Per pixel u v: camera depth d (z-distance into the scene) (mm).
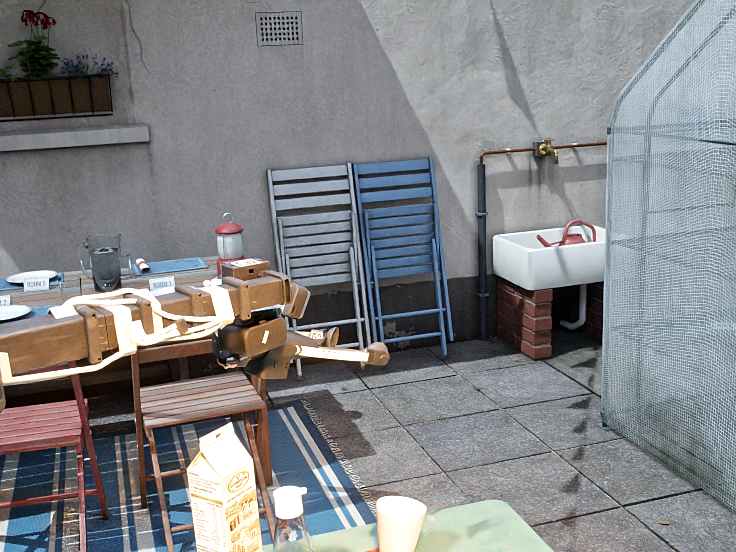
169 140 4123
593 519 2940
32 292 3275
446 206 4630
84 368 925
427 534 1519
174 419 2775
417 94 4444
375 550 1475
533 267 4336
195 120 4139
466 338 4843
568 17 4602
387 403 4007
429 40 4400
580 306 4721
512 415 3812
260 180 4297
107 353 4257
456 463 3388
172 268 3539
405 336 4726
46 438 2679
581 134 4779
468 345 4753
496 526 1534
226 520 1317
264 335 1098
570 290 4979
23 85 3758
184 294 1010
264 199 4324
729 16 2656
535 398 3986
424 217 4493
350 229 4390
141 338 959
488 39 4494
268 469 3249
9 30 3815
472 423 3748
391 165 4457
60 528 3030
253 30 4129
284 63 4207
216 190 4243
